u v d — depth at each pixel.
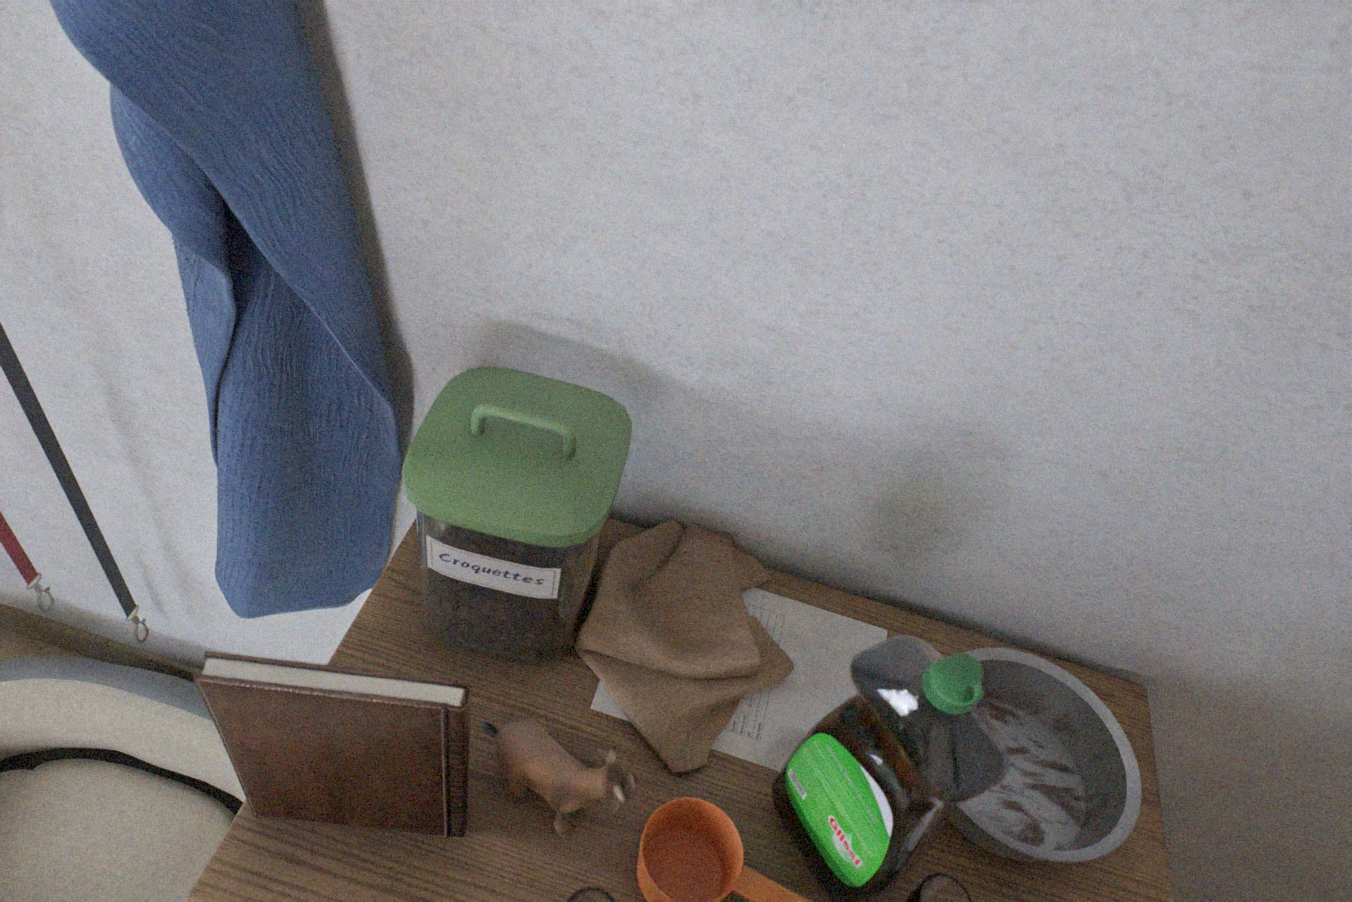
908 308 0.677
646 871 0.639
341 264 0.710
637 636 0.773
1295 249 0.575
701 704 0.765
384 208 0.740
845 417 0.765
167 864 1.309
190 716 1.323
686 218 0.673
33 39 0.716
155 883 1.293
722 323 0.730
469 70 0.637
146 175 0.627
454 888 0.659
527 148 0.667
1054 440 0.726
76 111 0.754
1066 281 0.630
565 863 0.682
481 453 0.670
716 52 0.584
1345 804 0.947
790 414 0.778
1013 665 0.800
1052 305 0.645
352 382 0.889
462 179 0.701
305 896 0.641
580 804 0.663
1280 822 0.999
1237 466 0.698
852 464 0.800
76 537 1.278
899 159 0.601
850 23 0.551
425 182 0.712
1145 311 0.630
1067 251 0.615
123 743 1.364
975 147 0.583
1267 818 1.001
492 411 0.661
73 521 1.248
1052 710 0.807
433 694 0.537
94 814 1.340
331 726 0.553
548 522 0.637
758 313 0.714
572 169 0.669
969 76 0.555
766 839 0.716
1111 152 0.564
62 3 0.518
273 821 0.671
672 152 0.639
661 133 0.632
